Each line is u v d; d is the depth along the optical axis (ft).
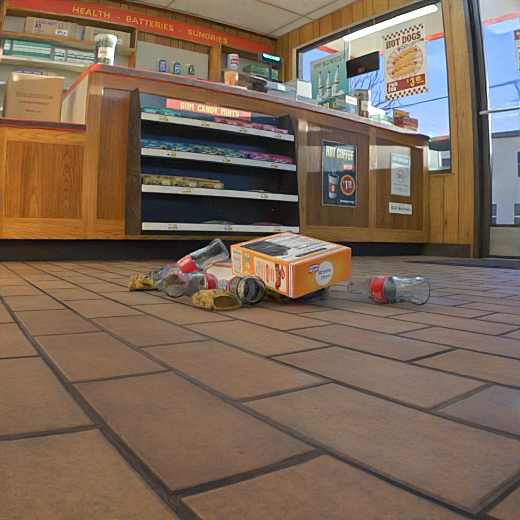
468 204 10.832
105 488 0.704
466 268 6.783
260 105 8.624
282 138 8.330
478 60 10.476
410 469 0.791
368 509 0.664
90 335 1.870
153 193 7.508
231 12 14.554
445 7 10.915
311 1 13.618
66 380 1.263
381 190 10.650
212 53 15.066
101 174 7.029
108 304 2.731
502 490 0.680
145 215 7.450
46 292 3.166
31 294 3.029
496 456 0.811
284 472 0.796
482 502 0.652
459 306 2.856
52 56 12.260
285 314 2.541
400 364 1.526
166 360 1.545
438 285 4.190
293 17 14.871
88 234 6.946
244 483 0.753
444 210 11.402
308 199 9.407
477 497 0.669
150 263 6.726
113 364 1.463
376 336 1.981
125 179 7.259
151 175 7.386
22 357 1.463
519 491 0.668
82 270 5.191
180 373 1.402
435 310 2.700
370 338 1.942
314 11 14.300
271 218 8.866
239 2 13.817
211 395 1.211
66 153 6.689
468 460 0.807
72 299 2.878
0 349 1.540
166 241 7.954
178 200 7.768
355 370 1.463
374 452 0.871
